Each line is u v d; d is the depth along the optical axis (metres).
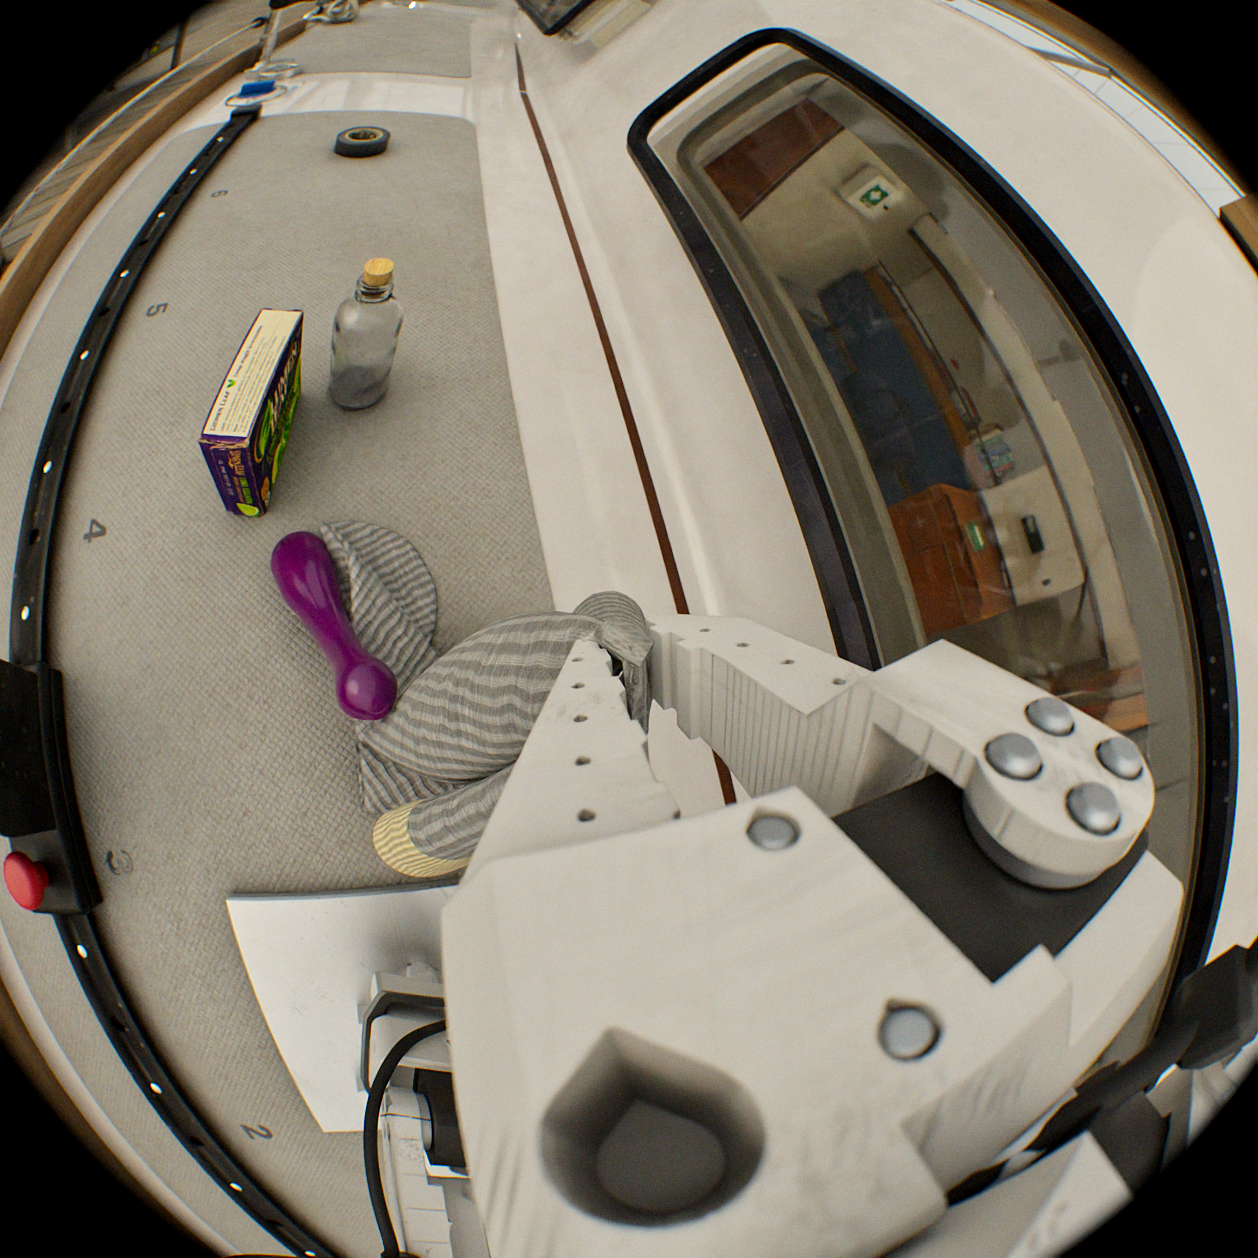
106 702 0.148
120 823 0.137
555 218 0.391
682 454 0.359
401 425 0.271
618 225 0.380
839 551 0.207
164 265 0.178
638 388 0.373
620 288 0.385
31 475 0.114
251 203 0.222
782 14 0.182
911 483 2.747
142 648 0.167
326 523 0.217
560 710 0.071
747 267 0.261
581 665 0.085
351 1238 0.084
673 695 0.100
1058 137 0.099
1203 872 0.078
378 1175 0.053
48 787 0.098
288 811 0.195
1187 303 0.089
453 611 0.265
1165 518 0.124
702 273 0.232
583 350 0.360
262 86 0.201
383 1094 0.079
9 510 0.107
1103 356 0.108
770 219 2.238
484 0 0.636
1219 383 0.090
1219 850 0.073
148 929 0.127
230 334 0.214
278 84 0.231
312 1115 0.128
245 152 0.214
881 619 0.268
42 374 0.116
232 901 0.156
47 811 0.092
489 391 0.307
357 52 0.312
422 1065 0.099
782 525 0.309
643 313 0.372
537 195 0.390
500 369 0.316
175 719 0.171
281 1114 0.122
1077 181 0.108
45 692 0.110
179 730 0.171
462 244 0.325
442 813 0.128
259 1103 0.118
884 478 2.667
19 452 0.110
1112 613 1.818
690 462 0.356
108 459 0.161
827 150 1.654
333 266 0.261
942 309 2.732
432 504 0.272
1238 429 0.087
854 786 0.054
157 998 0.113
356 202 0.279
